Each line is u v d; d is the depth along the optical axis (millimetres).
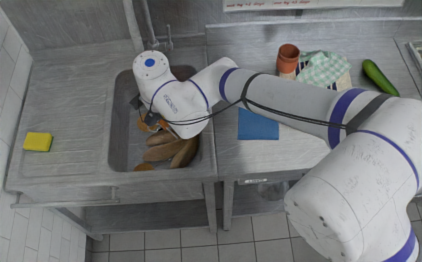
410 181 434
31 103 1200
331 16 1241
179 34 1269
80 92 1226
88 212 1709
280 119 720
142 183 1047
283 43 1315
